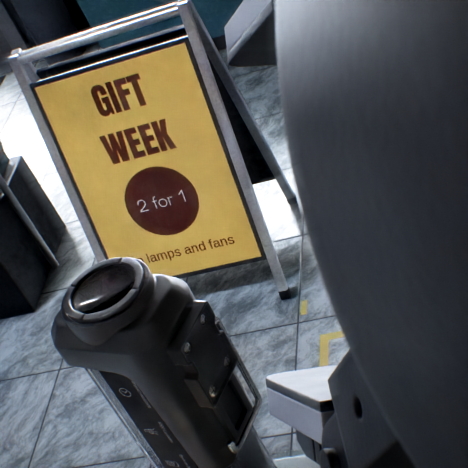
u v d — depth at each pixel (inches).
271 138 114.32
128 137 84.98
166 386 13.54
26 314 104.46
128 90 82.83
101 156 86.37
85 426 86.90
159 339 13.10
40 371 95.67
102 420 86.69
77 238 112.90
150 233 89.30
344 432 4.06
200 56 80.15
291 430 77.44
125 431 84.47
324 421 5.22
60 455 85.15
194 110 82.63
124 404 14.67
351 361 3.86
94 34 81.07
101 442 84.51
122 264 13.99
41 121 85.69
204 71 80.71
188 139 84.04
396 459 3.79
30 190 109.19
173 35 82.31
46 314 103.05
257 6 5.60
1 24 163.57
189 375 13.55
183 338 13.20
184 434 14.24
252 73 129.45
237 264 89.25
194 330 13.48
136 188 87.29
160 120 83.65
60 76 83.36
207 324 13.78
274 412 6.34
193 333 13.46
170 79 81.66
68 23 154.06
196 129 83.45
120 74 82.26
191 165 85.19
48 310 103.50
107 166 86.74
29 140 139.11
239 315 91.05
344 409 4.02
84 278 14.05
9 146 140.05
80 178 87.83
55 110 84.99
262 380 83.11
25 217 104.88
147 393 13.73
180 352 13.10
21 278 102.92
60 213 119.04
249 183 84.98
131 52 81.59
